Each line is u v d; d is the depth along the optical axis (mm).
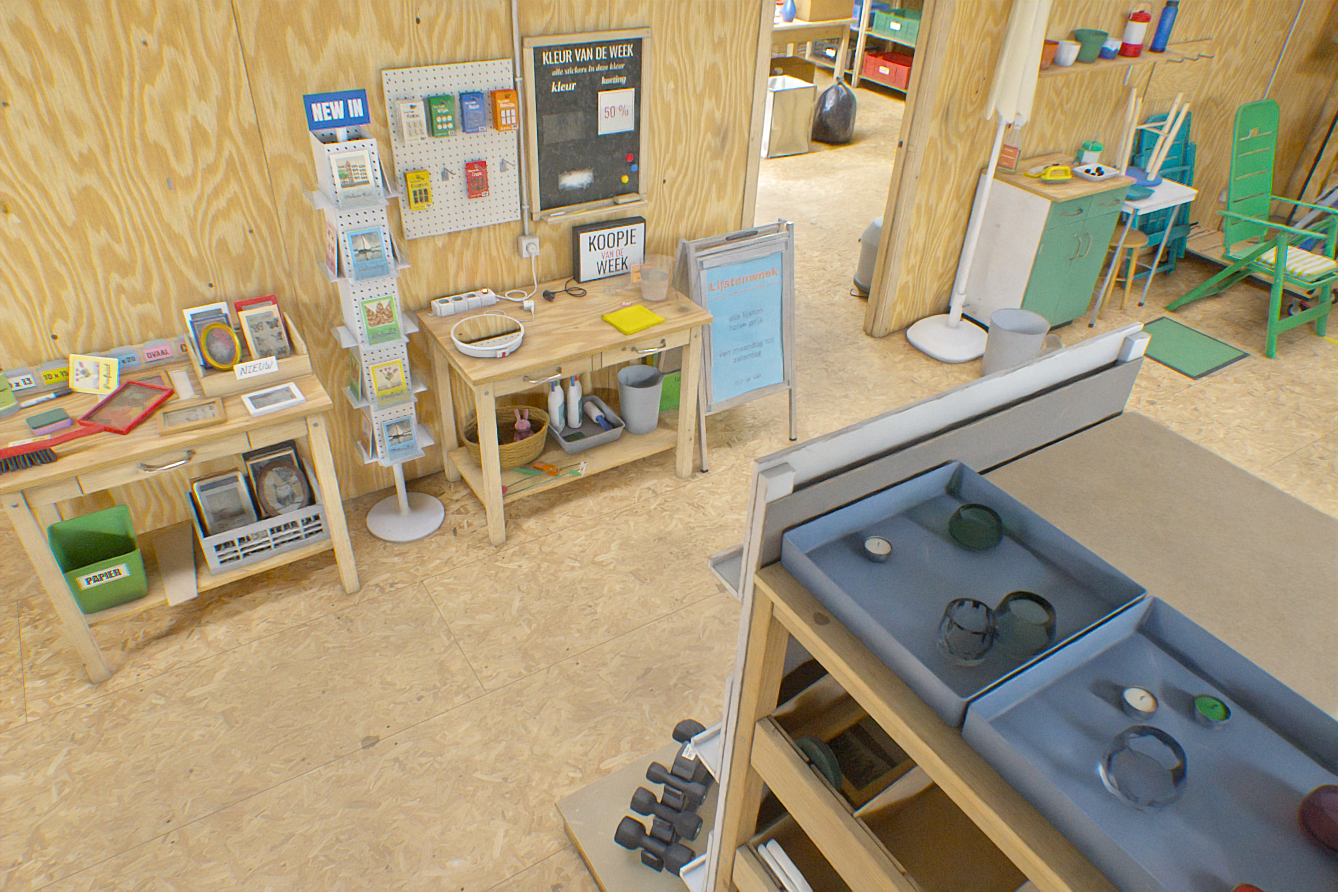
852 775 1339
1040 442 1467
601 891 2356
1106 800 931
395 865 2390
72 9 2357
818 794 1236
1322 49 5889
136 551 2747
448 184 3129
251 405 2676
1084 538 1278
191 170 2699
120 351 2772
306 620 3078
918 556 1226
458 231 3265
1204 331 5132
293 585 3210
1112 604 1165
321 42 2710
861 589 1169
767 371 3847
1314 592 1206
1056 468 1413
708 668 2979
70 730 2686
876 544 1222
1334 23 5803
